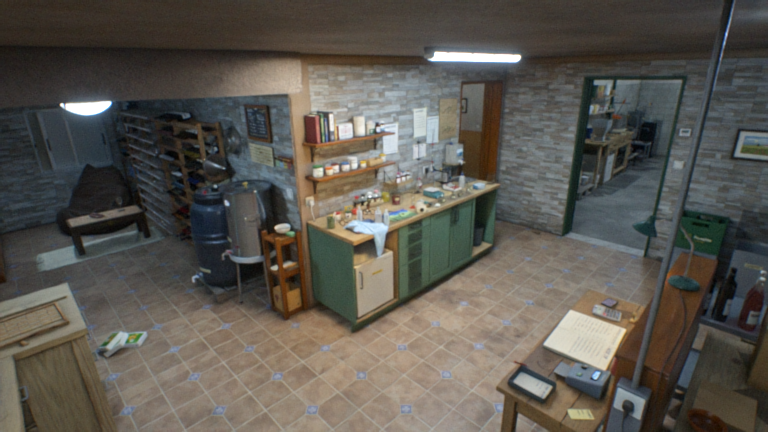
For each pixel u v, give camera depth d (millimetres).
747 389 1758
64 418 2135
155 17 1138
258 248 3567
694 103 3978
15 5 896
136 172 6364
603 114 8503
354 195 3855
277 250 3372
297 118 3208
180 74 2348
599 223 5728
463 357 3091
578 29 1740
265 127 3471
